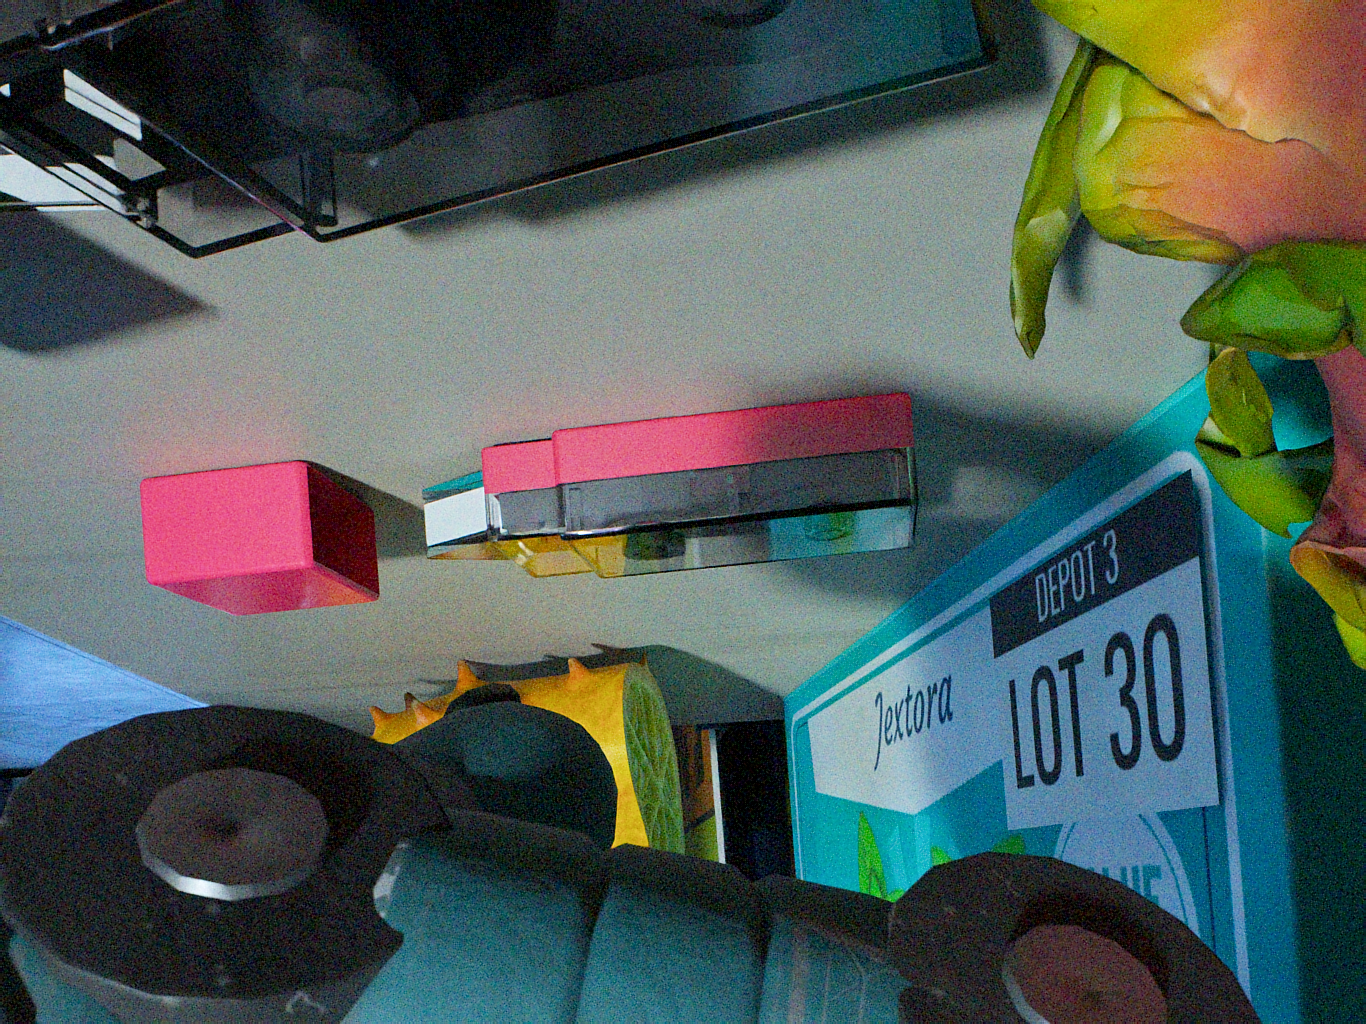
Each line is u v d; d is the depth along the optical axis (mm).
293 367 138
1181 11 62
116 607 238
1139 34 64
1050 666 210
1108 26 65
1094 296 136
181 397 143
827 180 109
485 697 114
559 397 153
